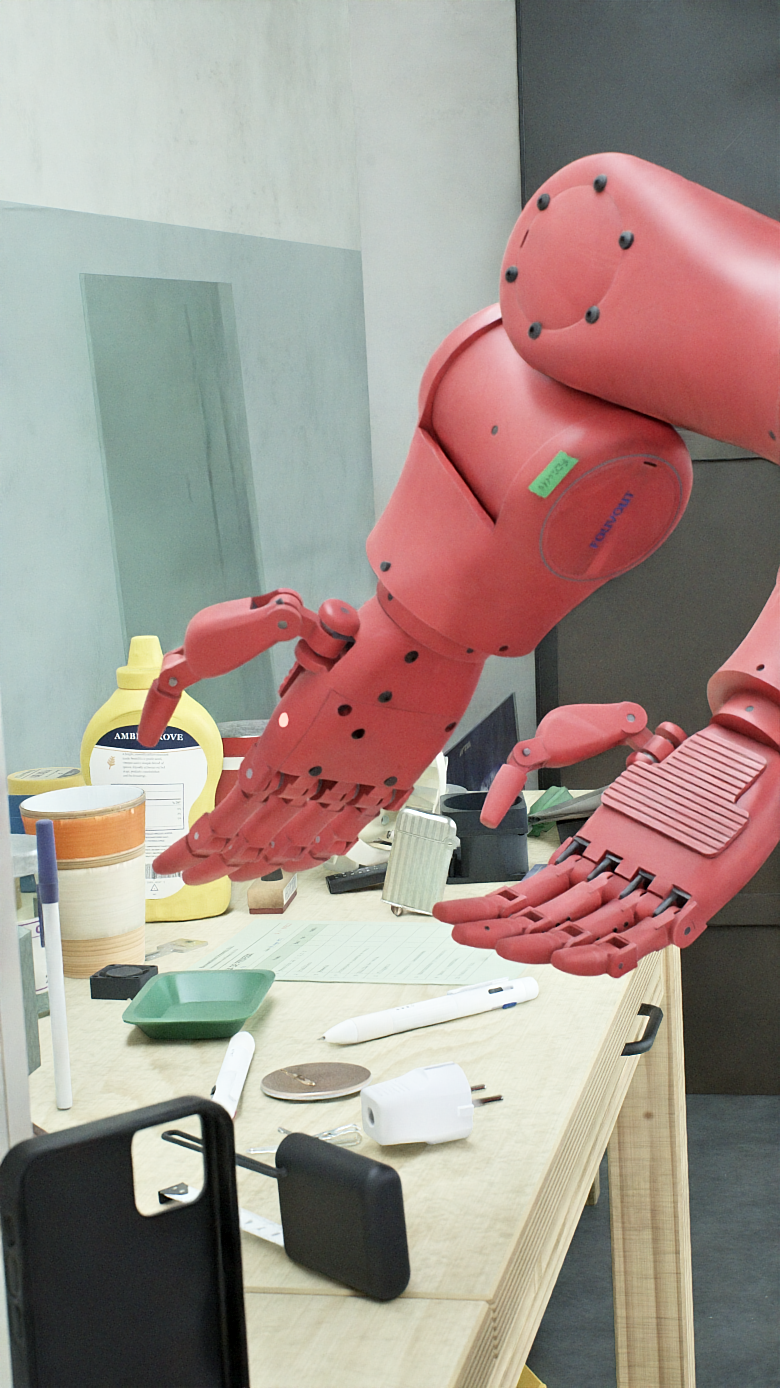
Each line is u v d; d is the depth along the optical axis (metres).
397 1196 0.947
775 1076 3.490
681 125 3.464
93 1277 0.701
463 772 2.614
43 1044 1.345
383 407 3.696
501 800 1.072
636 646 3.499
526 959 1.000
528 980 1.379
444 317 3.656
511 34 3.574
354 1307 0.950
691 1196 3.104
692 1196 3.104
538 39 3.501
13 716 2.223
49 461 2.329
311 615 0.959
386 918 1.604
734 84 3.444
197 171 2.836
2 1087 0.740
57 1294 0.693
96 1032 1.364
